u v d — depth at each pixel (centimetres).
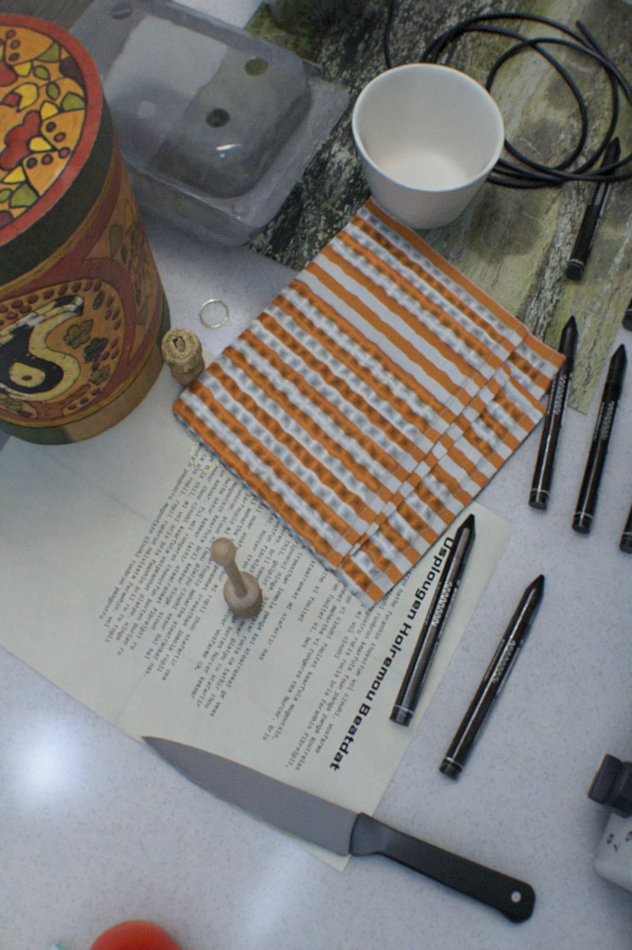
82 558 51.5
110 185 40.1
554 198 58.8
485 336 54.6
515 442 53.1
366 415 53.1
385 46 62.4
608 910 45.4
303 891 46.0
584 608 50.6
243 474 52.0
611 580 51.0
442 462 52.7
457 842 46.7
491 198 58.7
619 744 48.2
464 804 47.4
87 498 52.6
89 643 50.0
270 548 51.7
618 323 55.9
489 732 48.5
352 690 49.2
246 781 47.1
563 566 51.3
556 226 58.1
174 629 50.3
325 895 45.9
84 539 51.9
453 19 63.8
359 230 56.8
